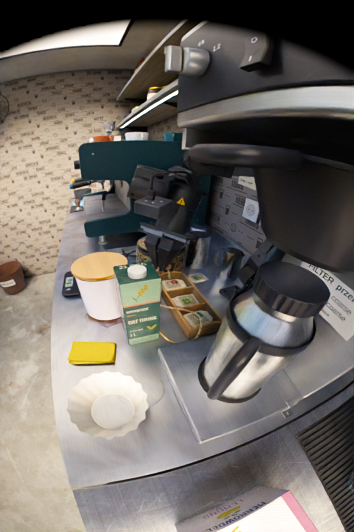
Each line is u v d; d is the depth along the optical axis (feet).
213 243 3.066
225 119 0.306
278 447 1.009
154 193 0.890
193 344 1.511
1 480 2.339
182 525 0.625
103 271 1.462
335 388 1.293
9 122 3.029
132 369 1.461
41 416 3.551
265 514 0.499
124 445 1.050
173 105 1.925
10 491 2.211
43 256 6.801
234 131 0.430
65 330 1.708
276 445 1.021
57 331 1.696
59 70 2.154
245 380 0.941
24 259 6.605
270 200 0.433
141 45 1.483
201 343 1.519
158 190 1.043
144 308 1.341
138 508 0.750
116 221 2.585
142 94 3.031
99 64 2.216
